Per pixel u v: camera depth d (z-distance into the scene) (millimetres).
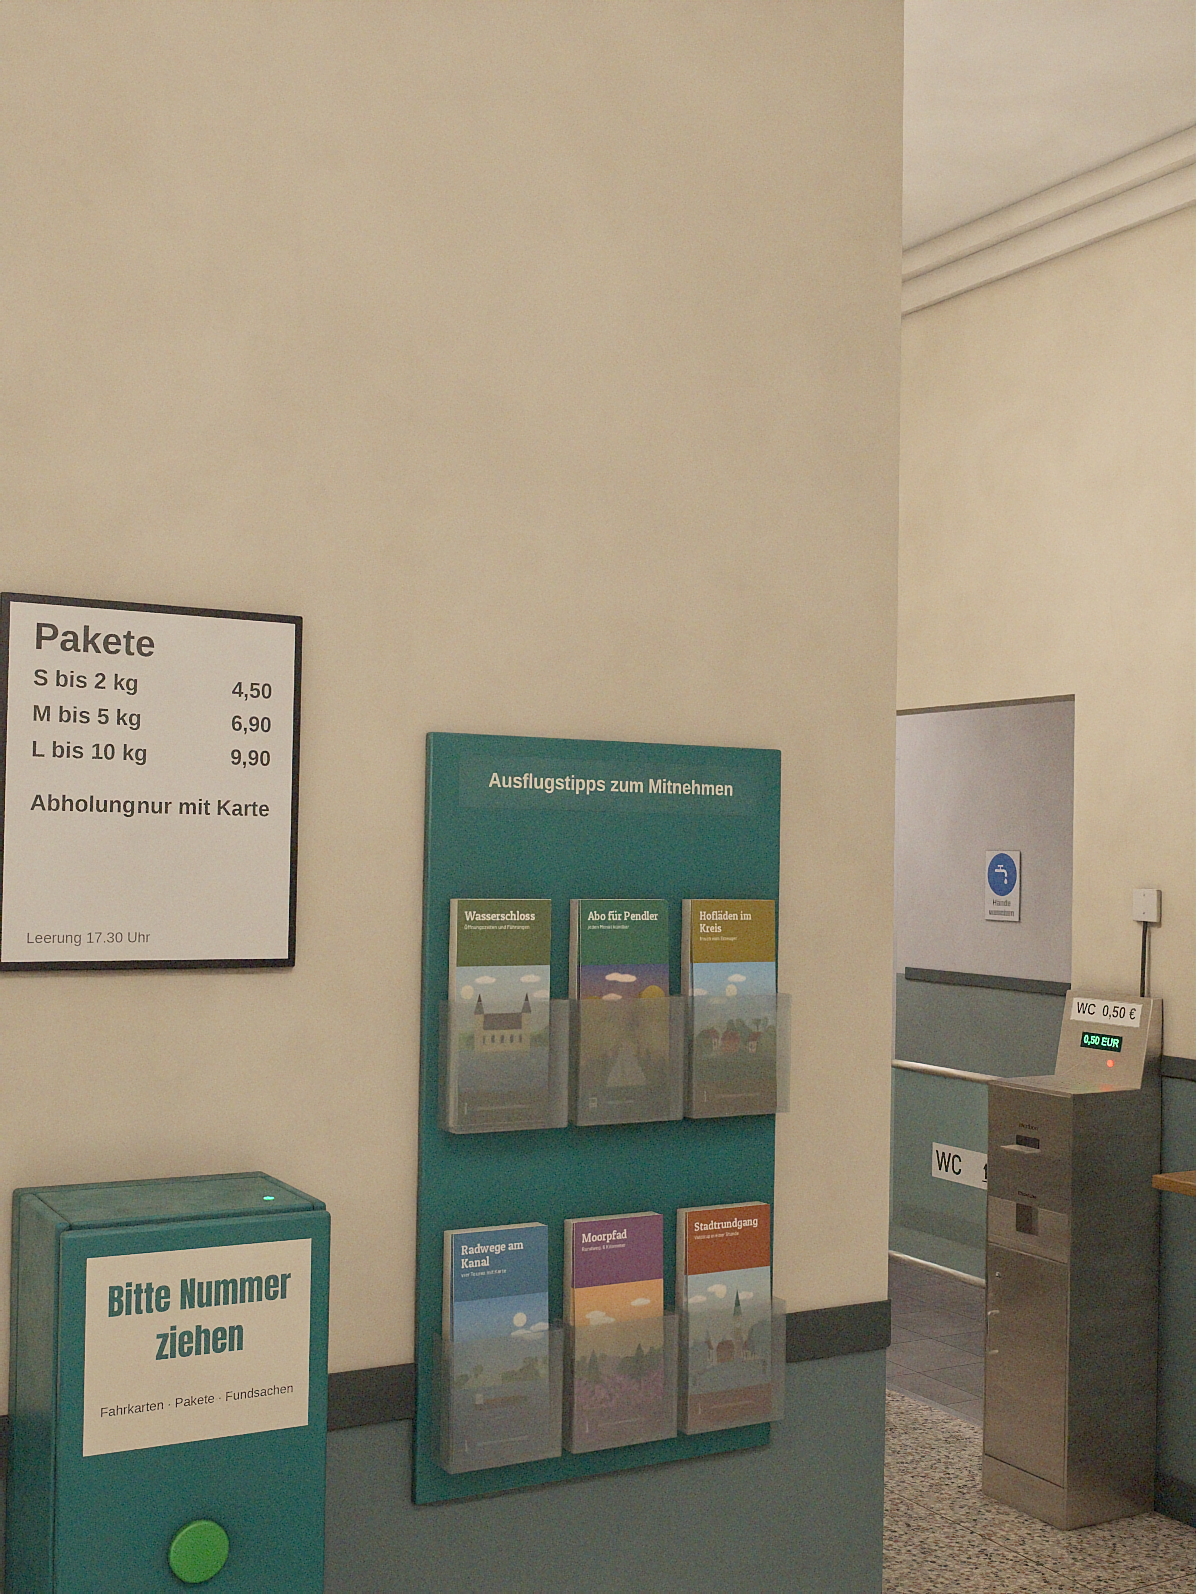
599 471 1808
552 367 1783
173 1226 1411
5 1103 1521
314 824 1658
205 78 1615
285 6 1652
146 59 1589
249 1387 1437
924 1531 4328
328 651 1666
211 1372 1422
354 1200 1673
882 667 1978
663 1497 1831
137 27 1585
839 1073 1944
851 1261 1949
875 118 1983
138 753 1566
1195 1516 4367
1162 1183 4031
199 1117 1602
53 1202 1462
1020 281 5035
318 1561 1464
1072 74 4126
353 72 1684
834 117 1955
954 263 5235
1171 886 4502
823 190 1947
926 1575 4060
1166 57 4025
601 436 1809
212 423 1615
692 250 1864
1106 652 4716
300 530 1654
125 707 1561
